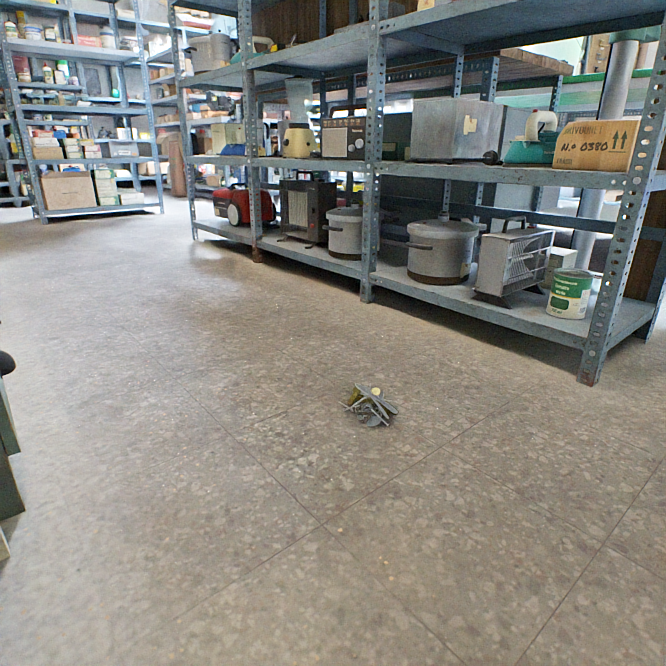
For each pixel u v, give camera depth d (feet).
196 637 1.662
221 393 3.358
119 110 11.144
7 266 6.954
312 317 4.891
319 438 2.844
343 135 5.211
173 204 14.844
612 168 3.180
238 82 8.028
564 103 9.030
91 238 9.156
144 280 6.225
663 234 4.087
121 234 9.589
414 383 3.524
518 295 4.427
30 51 10.718
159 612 1.752
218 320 4.787
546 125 4.032
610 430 2.934
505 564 1.973
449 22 4.158
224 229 7.943
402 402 3.257
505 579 1.902
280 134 7.246
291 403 3.234
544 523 2.194
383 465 2.603
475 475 2.525
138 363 3.814
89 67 19.625
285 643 1.647
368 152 4.697
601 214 7.663
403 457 2.672
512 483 2.463
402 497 2.362
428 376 3.634
